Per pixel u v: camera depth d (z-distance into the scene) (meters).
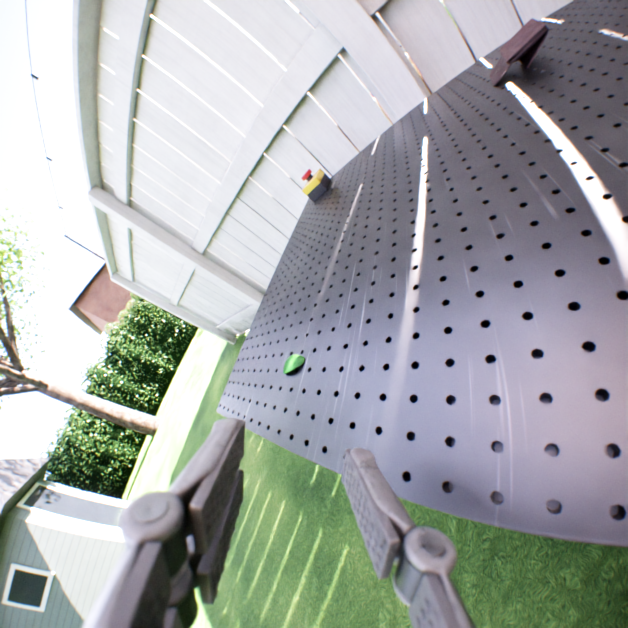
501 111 0.195
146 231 1.232
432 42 0.385
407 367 0.154
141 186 1.068
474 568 0.380
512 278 0.122
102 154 0.903
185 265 1.645
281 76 0.550
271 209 1.041
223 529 0.058
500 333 0.115
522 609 0.250
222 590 0.886
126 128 0.733
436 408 0.124
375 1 0.325
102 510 2.783
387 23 0.377
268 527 0.953
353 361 0.200
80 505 2.585
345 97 0.569
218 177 0.939
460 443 0.103
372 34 0.350
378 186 0.353
